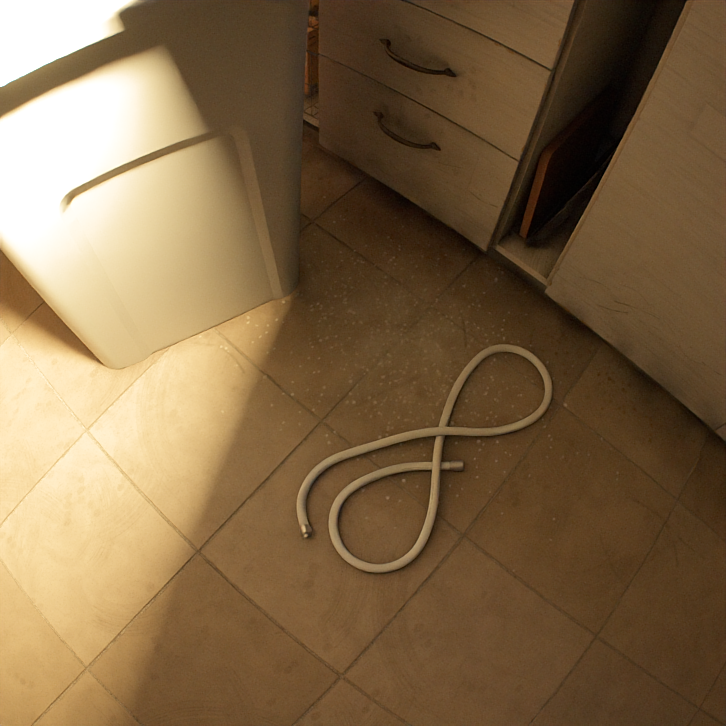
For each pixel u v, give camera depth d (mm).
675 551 966
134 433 1013
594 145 1138
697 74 535
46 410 1017
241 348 1102
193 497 970
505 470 1027
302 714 817
